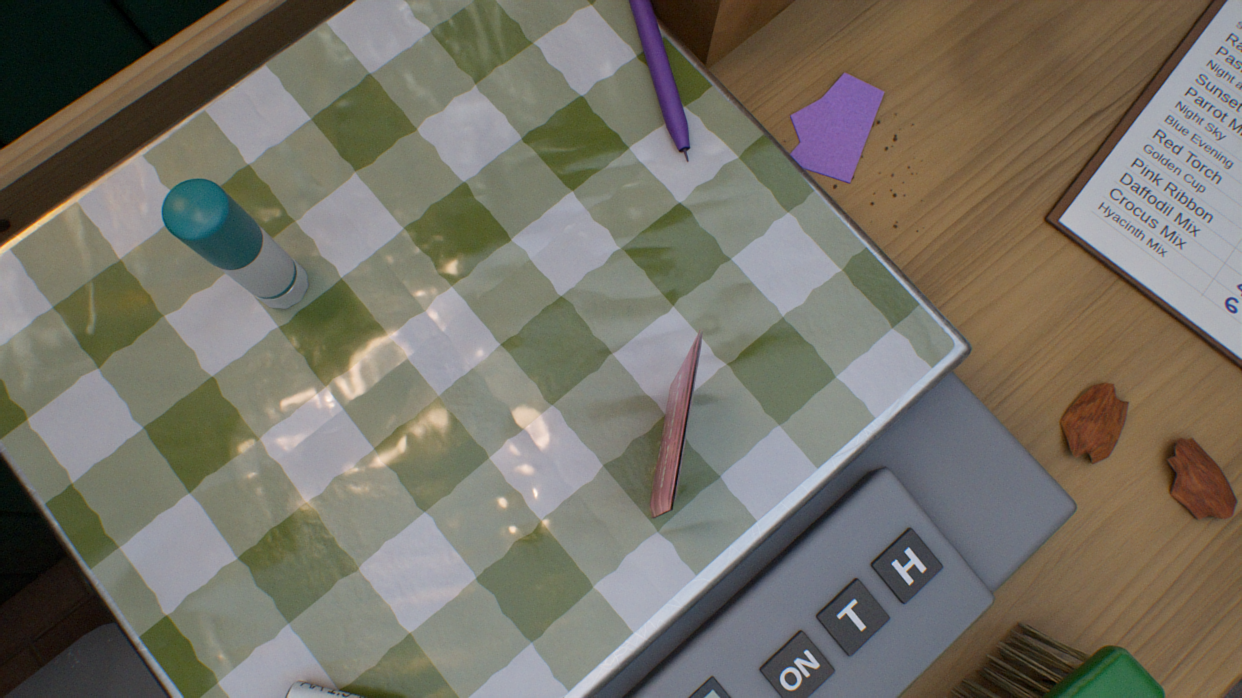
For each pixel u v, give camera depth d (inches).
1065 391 17.11
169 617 13.32
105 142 16.53
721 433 14.24
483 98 15.50
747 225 15.05
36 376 14.15
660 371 14.45
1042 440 16.87
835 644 13.96
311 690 12.73
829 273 14.92
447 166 15.16
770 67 18.56
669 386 14.40
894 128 18.31
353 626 13.40
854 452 14.29
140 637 13.23
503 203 14.99
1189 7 19.20
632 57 15.77
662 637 14.35
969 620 14.30
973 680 15.82
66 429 13.96
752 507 13.98
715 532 13.88
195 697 13.10
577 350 14.46
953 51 18.77
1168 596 16.26
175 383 14.18
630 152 15.31
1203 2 19.24
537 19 15.89
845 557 14.13
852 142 18.15
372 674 13.25
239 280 12.96
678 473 11.27
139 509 13.67
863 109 18.31
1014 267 17.68
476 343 14.41
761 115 18.30
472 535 13.75
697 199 15.08
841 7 18.94
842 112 18.30
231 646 13.28
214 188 11.32
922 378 14.58
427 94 15.49
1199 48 18.77
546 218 14.99
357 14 15.81
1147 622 16.14
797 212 15.13
